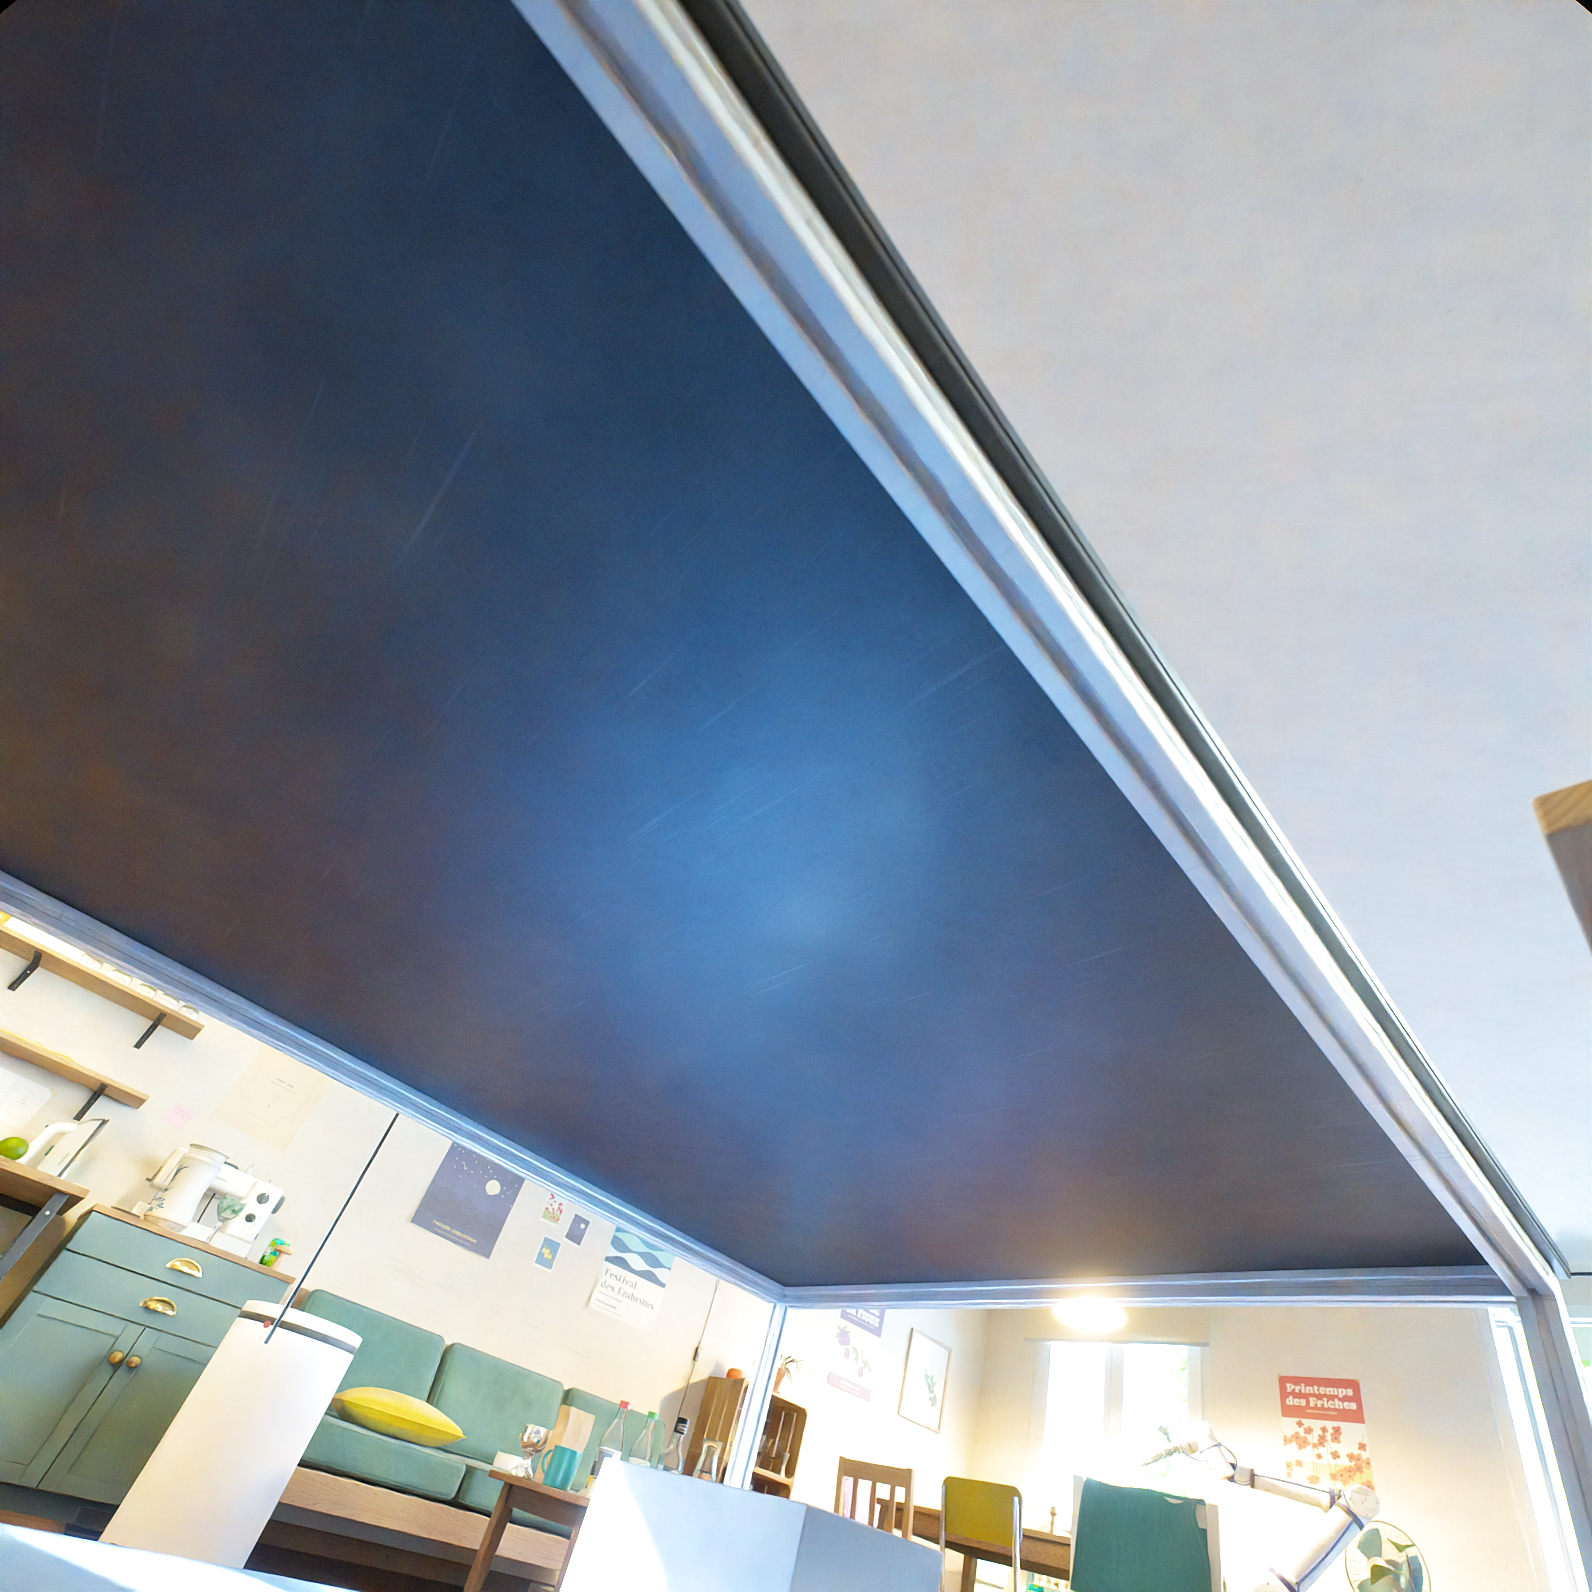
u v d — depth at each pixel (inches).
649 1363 166.56
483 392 17.49
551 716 24.36
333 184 15.29
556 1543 114.49
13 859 40.47
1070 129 57.91
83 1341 98.51
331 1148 137.44
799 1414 177.30
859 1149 43.15
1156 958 26.23
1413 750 87.10
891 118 59.61
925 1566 34.25
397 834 30.97
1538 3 48.51
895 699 21.03
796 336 14.13
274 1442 78.93
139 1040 123.24
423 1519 104.41
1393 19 50.97
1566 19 48.62
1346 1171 33.42
